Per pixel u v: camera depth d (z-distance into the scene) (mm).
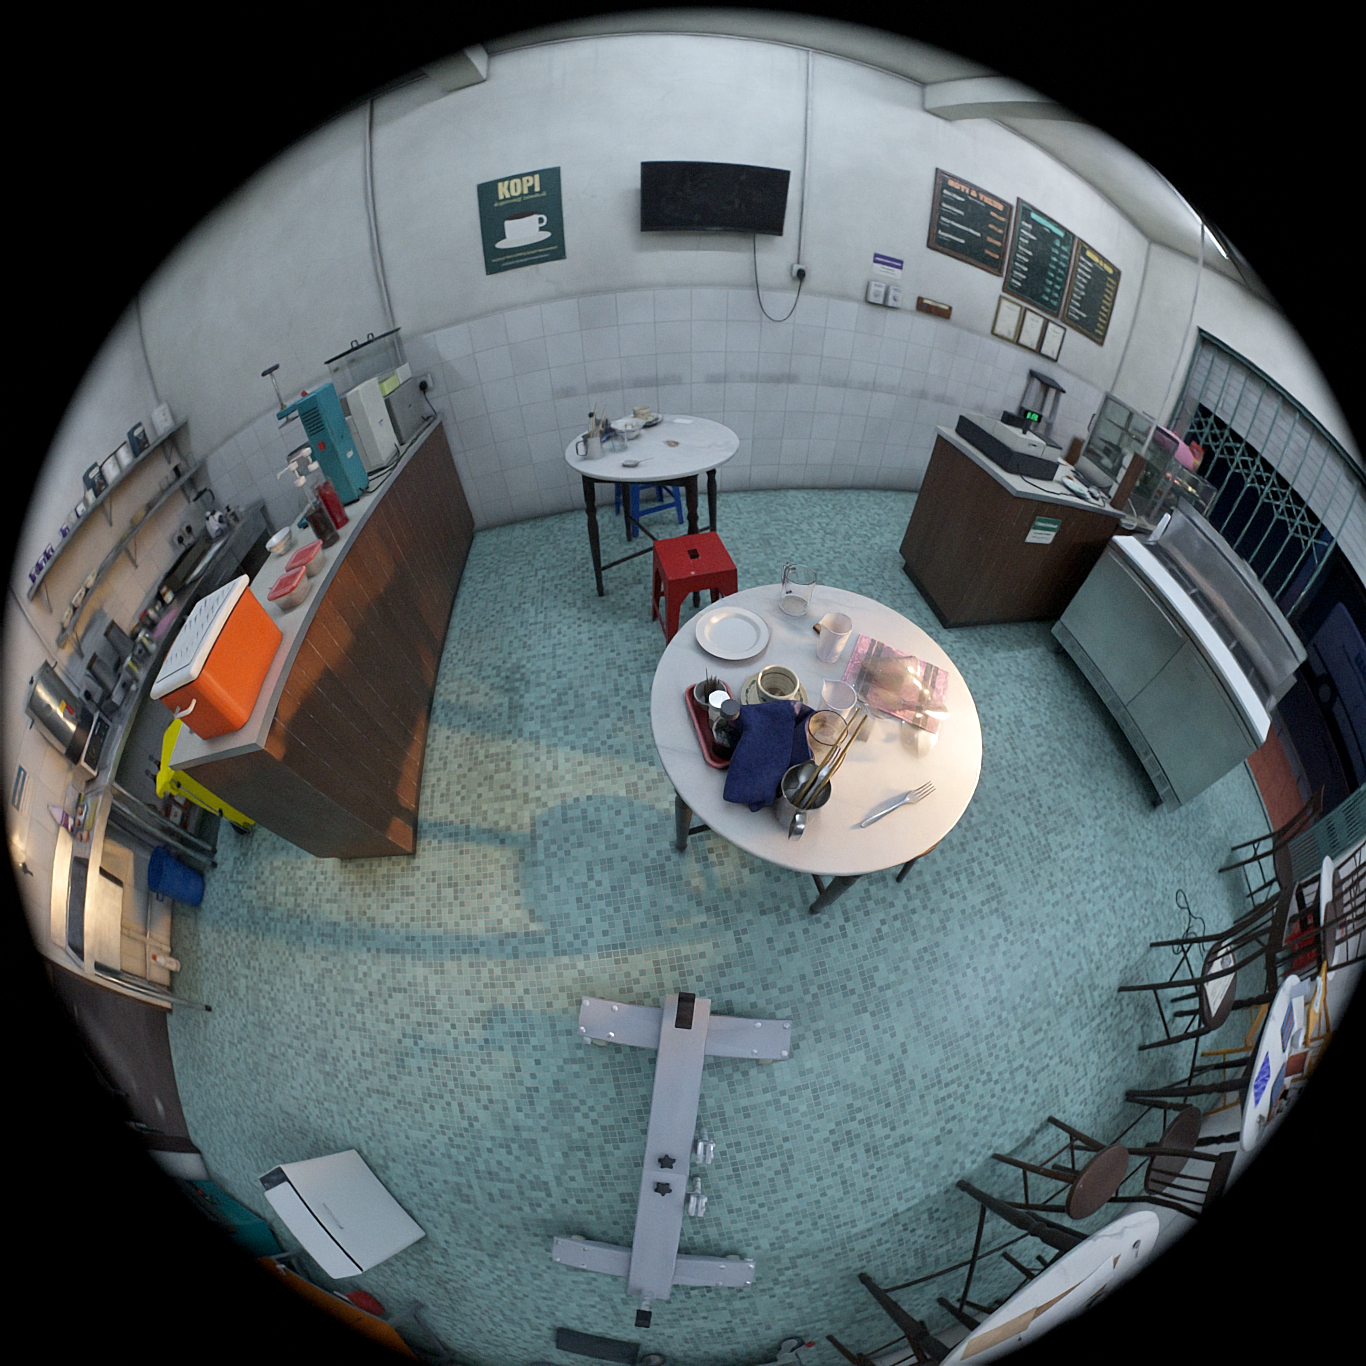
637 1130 962
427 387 1683
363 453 1336
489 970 1234
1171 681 1256
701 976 1265
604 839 1518
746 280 1608
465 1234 599
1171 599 1150
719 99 550
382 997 1117
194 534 1425
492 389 1864
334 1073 889
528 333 1650
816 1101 1015
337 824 1095
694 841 1521
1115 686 1605
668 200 1093
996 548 1634
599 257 1376
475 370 1734
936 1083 1005
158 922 877
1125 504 1524
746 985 1248
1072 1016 1047
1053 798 1581
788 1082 1059
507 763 1675
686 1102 889
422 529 1750
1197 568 1238
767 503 2739
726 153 896
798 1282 558
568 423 2179
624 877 1445
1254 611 910
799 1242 683
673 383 2104
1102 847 1430
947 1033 1105
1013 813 1553
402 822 1357
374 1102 867
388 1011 1092
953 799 806
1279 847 781
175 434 914
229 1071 676
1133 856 1383
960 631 2123
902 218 1198
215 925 1082
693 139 803
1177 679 1219
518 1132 916
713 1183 851
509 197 925
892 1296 432
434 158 527
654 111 607
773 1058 998
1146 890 1279
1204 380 1055
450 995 1166
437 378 1688
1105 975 1109
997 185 780
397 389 1417
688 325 1809
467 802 1575
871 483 2903
